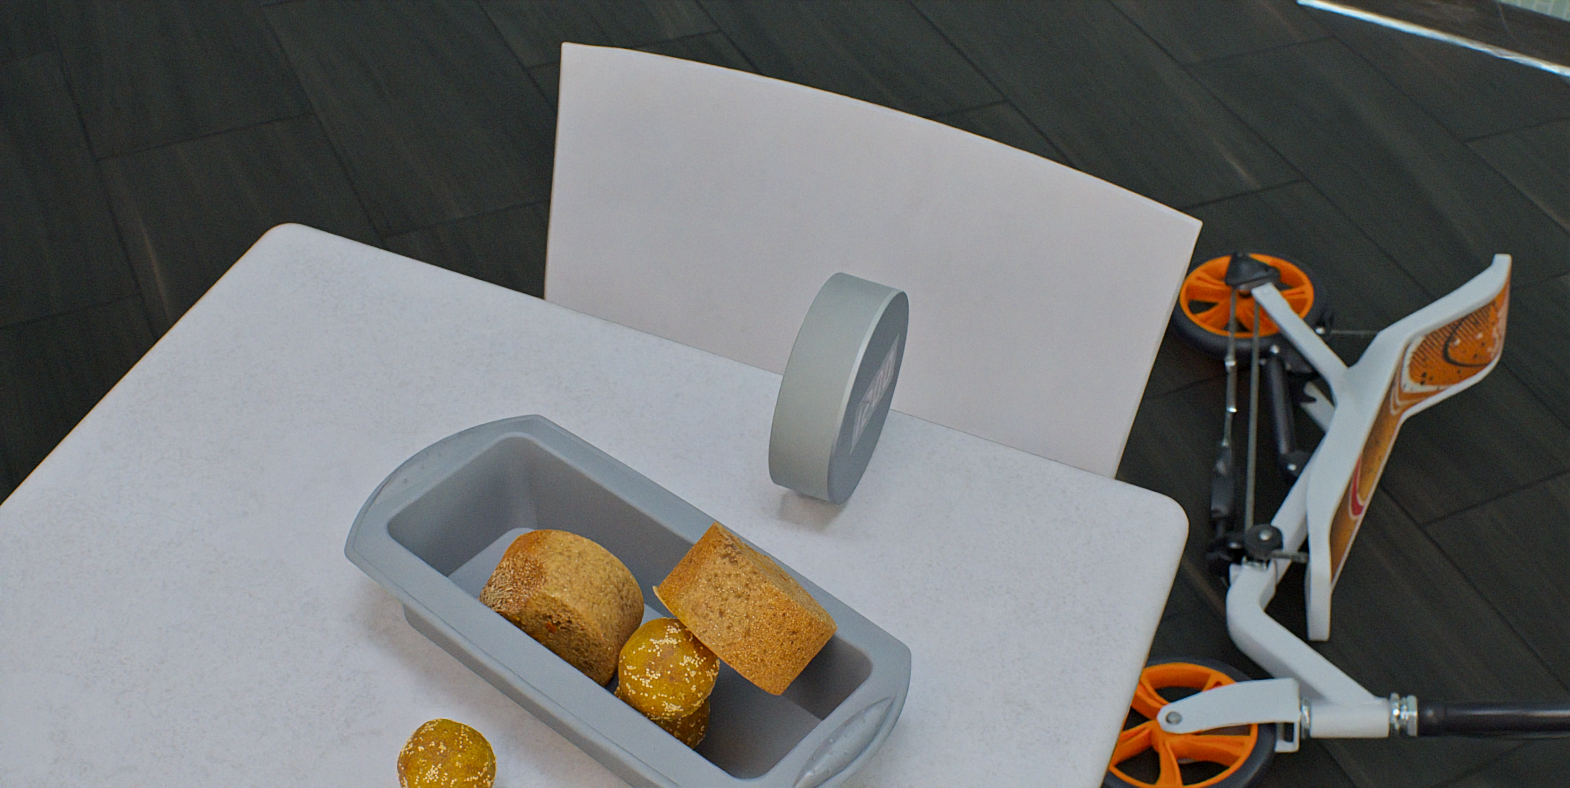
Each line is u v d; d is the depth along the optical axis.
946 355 1.336
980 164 1.280
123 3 2.829
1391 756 1.934
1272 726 1.865
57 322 2.280
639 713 0.855
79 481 1.015
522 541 0.919
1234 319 2.292
